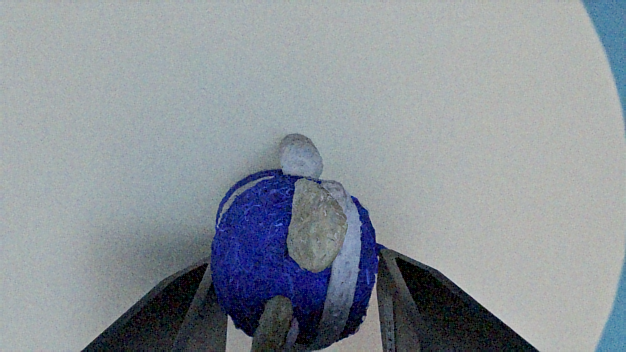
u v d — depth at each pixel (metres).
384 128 0.188
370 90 0.186
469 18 0.192
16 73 0.163
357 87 0.185
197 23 0.173
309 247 0.076
